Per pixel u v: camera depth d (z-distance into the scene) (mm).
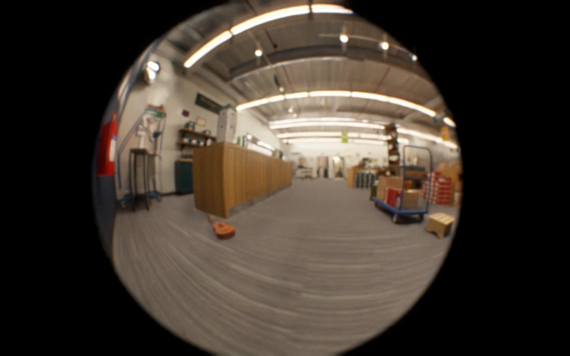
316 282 423
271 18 699
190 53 1343
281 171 3277
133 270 186
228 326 173
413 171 2668
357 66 2039
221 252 652
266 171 2310
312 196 2595
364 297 250
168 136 1944
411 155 4785
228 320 201
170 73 1339
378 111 4223
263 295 358
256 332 168
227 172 1266
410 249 392
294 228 1084
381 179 1373
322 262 574
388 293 203
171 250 518
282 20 737
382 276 320
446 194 646
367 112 4639
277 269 543
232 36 1027
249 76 3206
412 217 818
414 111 2490
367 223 999
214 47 1202
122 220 531
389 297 179
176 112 1985
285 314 257
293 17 648
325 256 627
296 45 1789
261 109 5932
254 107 5360
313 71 2845
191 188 2452
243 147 1526
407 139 4981
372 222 996
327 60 2192
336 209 1594
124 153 944
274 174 2749
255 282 437
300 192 3139
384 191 1206
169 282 274
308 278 459
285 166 3672
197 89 2360
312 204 1935
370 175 3497
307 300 320
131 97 709
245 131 5238
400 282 217
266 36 1467
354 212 1389
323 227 1063
